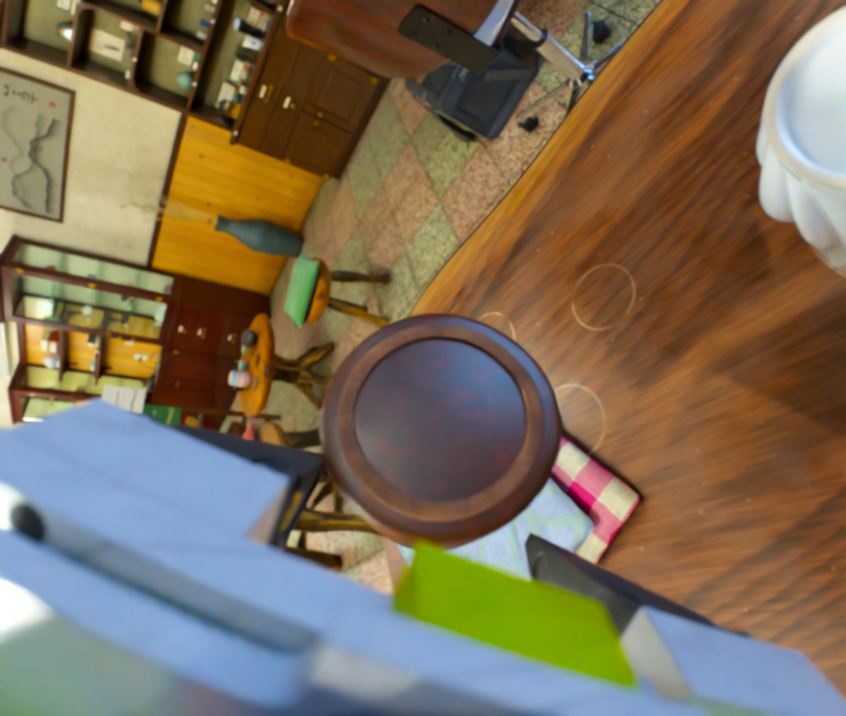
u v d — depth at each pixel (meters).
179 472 0.067
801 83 0.112
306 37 0.787
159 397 4.117
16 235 2.869
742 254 0.190
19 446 0.056
